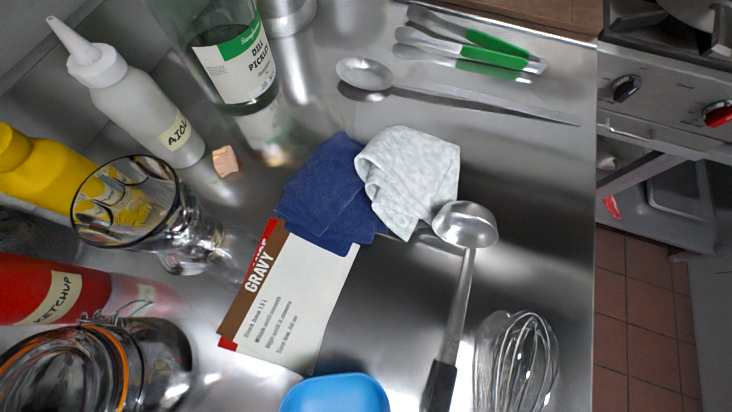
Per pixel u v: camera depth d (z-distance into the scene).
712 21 0.488
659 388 1.068
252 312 0.304
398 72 0.446
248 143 0.389
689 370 1.093
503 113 0.420
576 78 0.451
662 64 0.517
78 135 0.367
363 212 0.328
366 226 0.326
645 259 1.259
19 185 0.228
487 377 0.289
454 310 0.306
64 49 0.325
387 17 0.495
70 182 0.252
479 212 0.286
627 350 1.119
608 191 0.981
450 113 0.418
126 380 0.199
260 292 0.312
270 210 0.353
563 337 0.305
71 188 0.254
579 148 0.399
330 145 0.343
